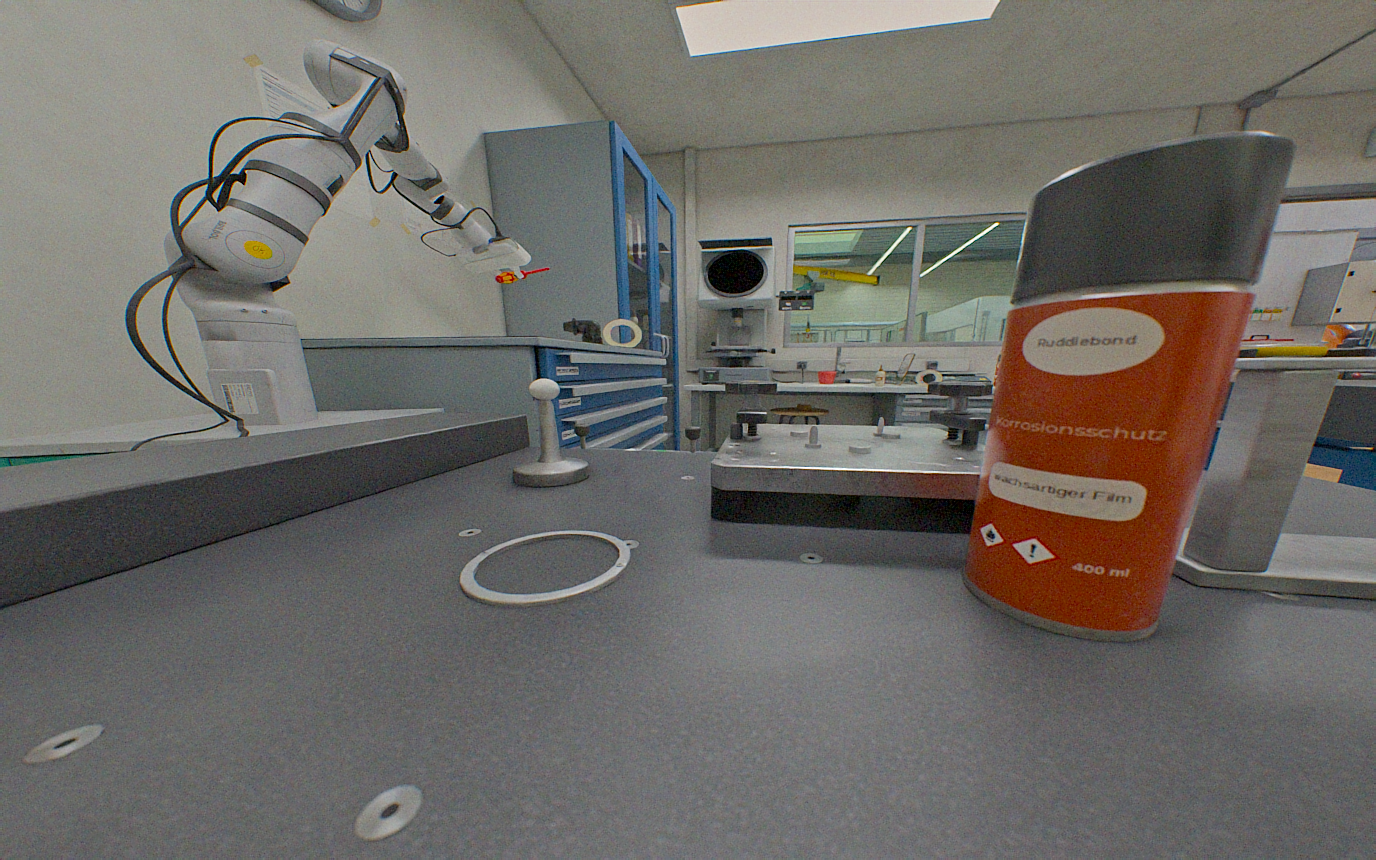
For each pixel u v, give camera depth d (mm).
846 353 2829
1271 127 2200
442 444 401
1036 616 164
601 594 189
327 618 170
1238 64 1923
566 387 828
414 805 97
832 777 104
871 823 94
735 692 132
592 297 1505
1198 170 120
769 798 99
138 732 117
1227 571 191
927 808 97
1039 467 156
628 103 2208
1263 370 176
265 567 214
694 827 93
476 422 448
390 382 832
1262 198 121
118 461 262
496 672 140
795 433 368
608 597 186
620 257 1457
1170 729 118
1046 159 2393
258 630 163
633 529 264
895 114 2304
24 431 594
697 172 2716
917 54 1862
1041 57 1880
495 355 780
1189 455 139
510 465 436
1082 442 146
